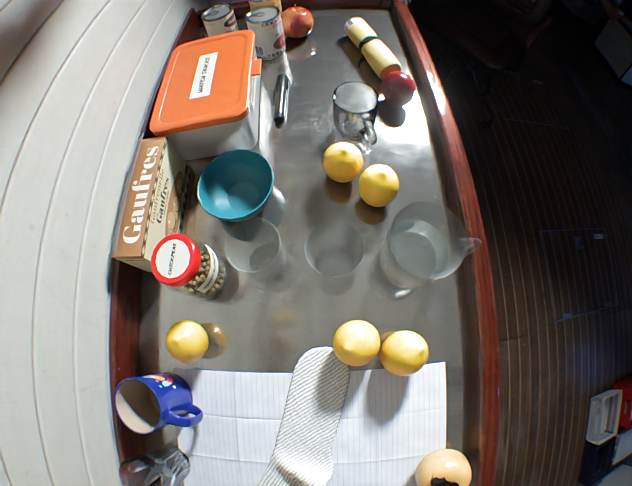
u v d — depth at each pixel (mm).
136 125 472
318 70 585
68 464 222
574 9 2014
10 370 187
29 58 195
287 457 375
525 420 1097
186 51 485
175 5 537
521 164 1485
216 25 537
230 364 429
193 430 399
